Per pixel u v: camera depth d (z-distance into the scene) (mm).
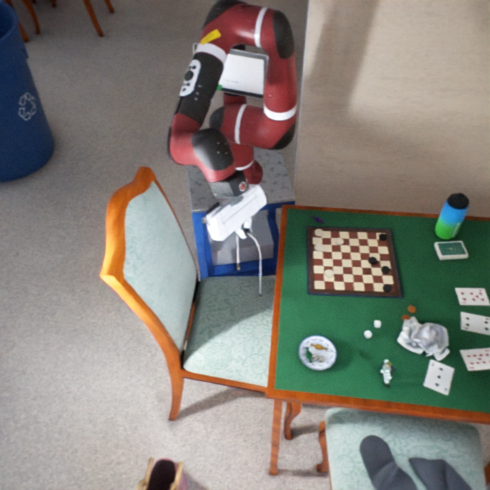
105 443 2138
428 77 1902
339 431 1669
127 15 4407
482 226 1935
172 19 4370
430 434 1646
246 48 4086
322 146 2165
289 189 2127
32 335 2458
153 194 1693
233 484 2034
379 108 2010
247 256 2420
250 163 2093
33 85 2989
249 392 2265
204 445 2126
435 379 1550
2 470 2085
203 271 2341
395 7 1736
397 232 1919
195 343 1864
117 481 2048
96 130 3440
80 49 4068
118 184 3111
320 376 1555
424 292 1747
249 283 2014
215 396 2255
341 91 1971
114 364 2357
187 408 2223
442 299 1730
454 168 2187
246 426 2173
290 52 1549
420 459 1585
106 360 2370
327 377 1553
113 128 3454
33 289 2625
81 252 2776
